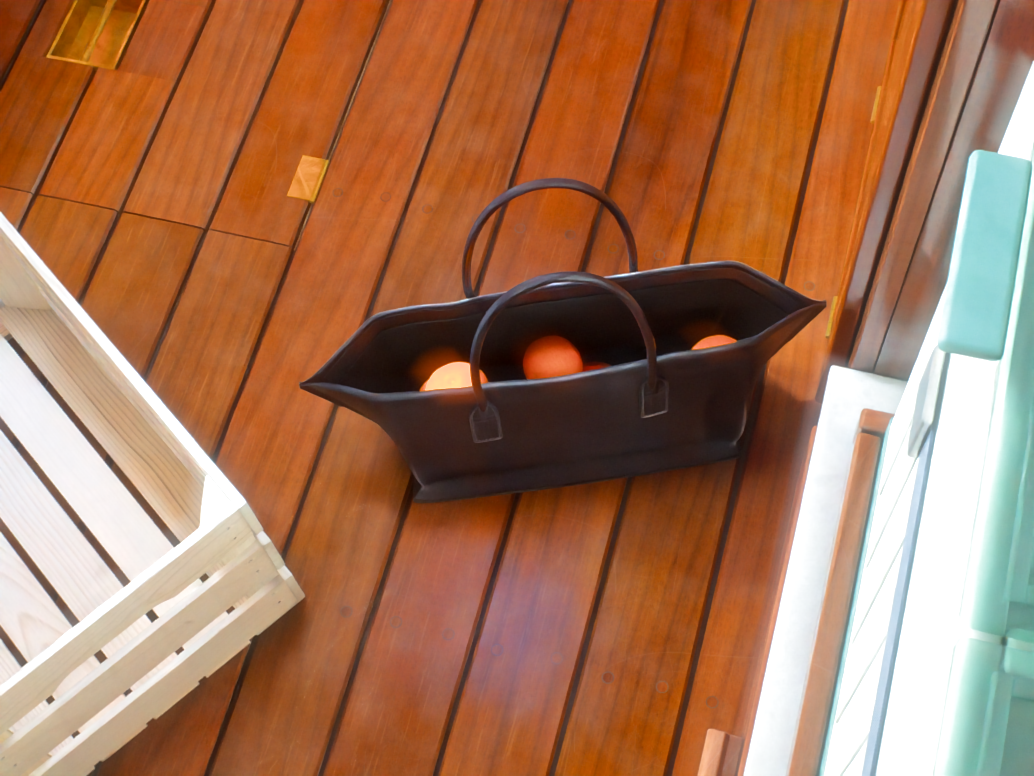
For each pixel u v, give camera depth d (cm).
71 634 122.8
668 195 168.8
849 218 166.1
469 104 175.8
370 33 181.3
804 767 111.0
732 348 137.1
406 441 144.7
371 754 144.7
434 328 146.6
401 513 155.2
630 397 141.9
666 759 142.6
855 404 127.6
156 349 165.6
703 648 147.0
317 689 147.7
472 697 146.4
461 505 154.8
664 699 145.0
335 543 154.0
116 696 136.4
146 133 177.3
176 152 175.8
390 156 173.5
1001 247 63.8
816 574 121.6
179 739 146.6
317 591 152.0
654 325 153.0
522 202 169.7
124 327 166.3
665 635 147.7
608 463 153.2
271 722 146.6
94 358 161.9
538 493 154.8
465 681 147.4
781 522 151.8
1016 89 91.5
